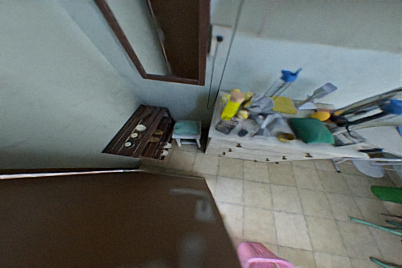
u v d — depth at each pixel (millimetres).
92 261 118
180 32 429
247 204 1074
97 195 313
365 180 1268
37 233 148
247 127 546
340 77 527
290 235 959
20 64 360
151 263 124
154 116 916
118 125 807
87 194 311
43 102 427
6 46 330
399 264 891
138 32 450
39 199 247
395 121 781
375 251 928
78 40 484
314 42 410
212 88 721
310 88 612
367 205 1122
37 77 399
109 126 736
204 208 283
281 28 385
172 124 1290
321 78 545
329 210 1080
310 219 1031
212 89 730
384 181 1273
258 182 1195
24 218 176
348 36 381
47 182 380
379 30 356
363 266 874
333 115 570
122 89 768
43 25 385
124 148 740
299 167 1317
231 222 989
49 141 470
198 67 569
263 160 1092
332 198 1143
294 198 1125
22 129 394
